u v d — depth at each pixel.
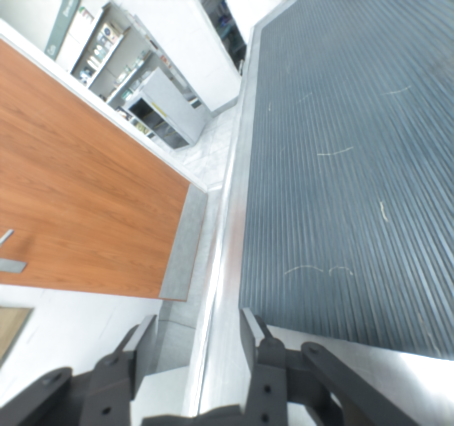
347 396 0.059
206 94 2.288
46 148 0.824
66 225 0.829
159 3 1.612
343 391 0.061
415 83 0.193
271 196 0.233
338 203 0.181
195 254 1.456
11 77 0.775
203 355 0.189
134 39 2.754
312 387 0.075
